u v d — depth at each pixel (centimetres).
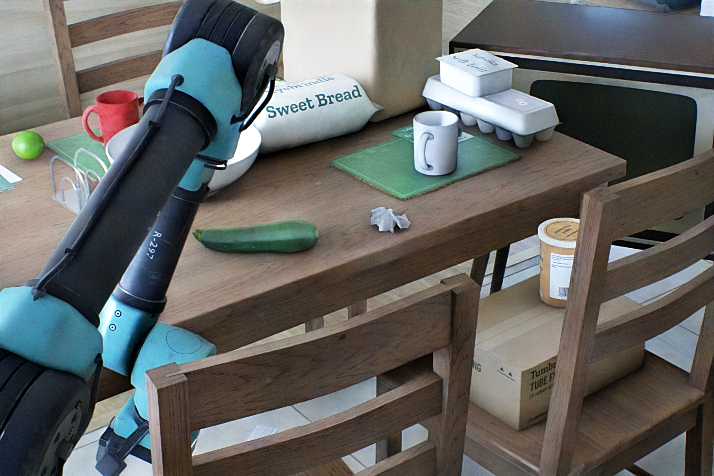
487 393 203.0
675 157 261.6
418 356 143.3
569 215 225.6
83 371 111.5
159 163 121.5
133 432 143.2
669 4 555.7
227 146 136.6
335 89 230.3
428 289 142.5
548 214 221.9
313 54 252.1
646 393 208.9
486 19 280.5
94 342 111.9
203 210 208.5
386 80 240.3
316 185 216.7
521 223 218.4
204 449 272.4
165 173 121.7
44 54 302.3
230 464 137.2
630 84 256.7
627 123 262.1
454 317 143.5
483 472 263.1
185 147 124.0
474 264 293.8
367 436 145.3
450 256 210.5
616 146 265.2
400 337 140.3
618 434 198.7
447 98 240.7
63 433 109.1
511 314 210.3
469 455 205.7
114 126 228.3
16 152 227.4
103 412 285.9
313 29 249.5
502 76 235.3
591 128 265.6
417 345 142.5
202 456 136.8
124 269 118.0
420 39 242.4
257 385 132.3
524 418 199.2
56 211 209.3
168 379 126.9
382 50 236.7
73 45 284.3
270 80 133.7
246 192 214.7
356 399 288.6
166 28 319.9
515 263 346.3
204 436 276.7
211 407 131.1
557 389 181.4
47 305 109.9
